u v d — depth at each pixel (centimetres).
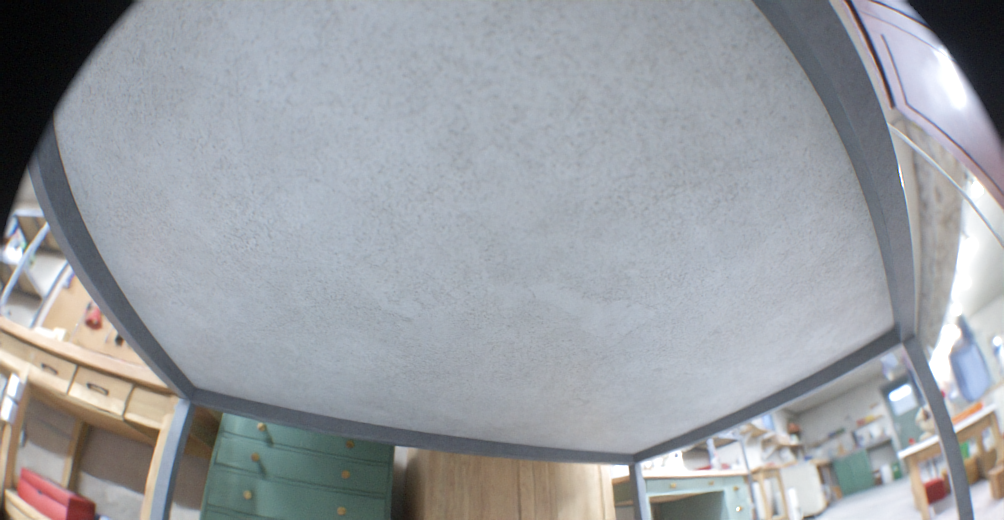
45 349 37.6
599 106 23.5
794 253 37.5
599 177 30.6
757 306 49.6
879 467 406.3
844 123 16.7
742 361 68.3
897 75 27.5
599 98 22.8
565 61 19.8
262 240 33.3
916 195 117.5
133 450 89.2
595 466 161.2
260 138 21.6
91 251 21.6
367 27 15.4
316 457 108.6
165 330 45.6
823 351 64.6
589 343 60.2
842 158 22.3
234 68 14.3
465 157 28.2
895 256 28.2
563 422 99.3
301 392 75.1
